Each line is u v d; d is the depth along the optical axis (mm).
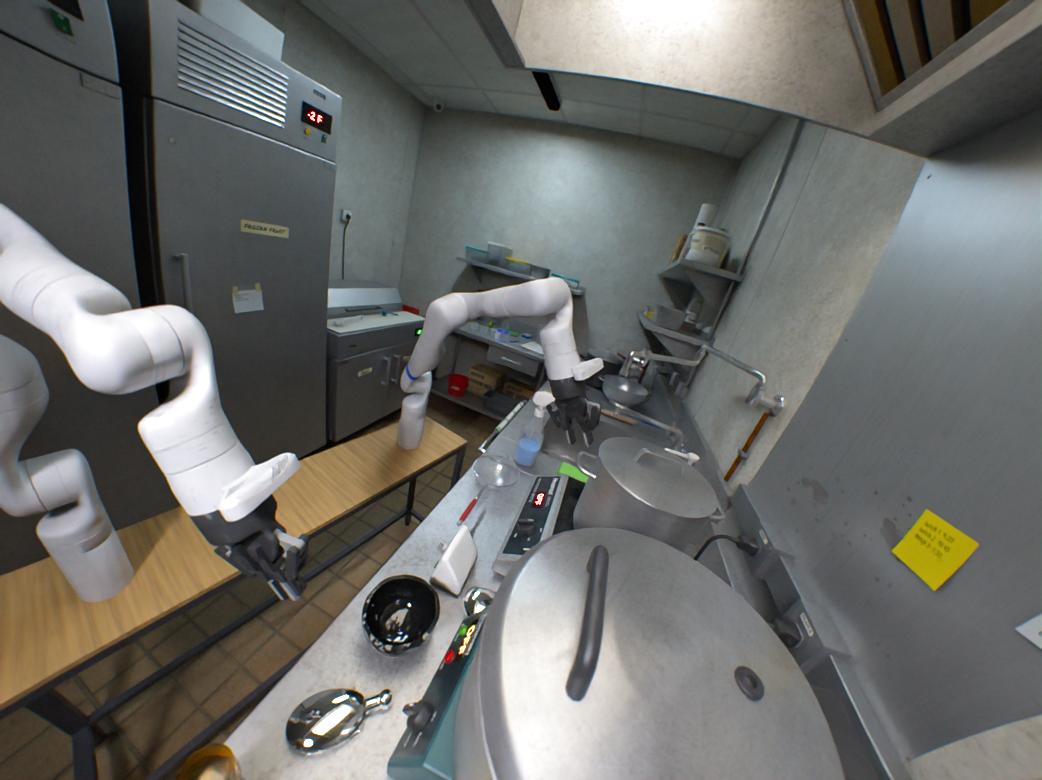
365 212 2510
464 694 292
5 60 502
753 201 1532
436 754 279
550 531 681
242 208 1052
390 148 2480
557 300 586
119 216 739
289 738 323
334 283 2134
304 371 1588
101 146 648
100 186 677
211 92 824
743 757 187
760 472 750
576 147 2374
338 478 967
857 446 492
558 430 1655
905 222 513
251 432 1406
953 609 271
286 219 1223
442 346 898
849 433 520
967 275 371
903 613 320
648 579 325
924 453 371
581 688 207
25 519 712
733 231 1739
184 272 914
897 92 433
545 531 680
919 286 453
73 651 404
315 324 1554
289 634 1081
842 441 530
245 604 1119
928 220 460
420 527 712
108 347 202
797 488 603
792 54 507
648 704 211
